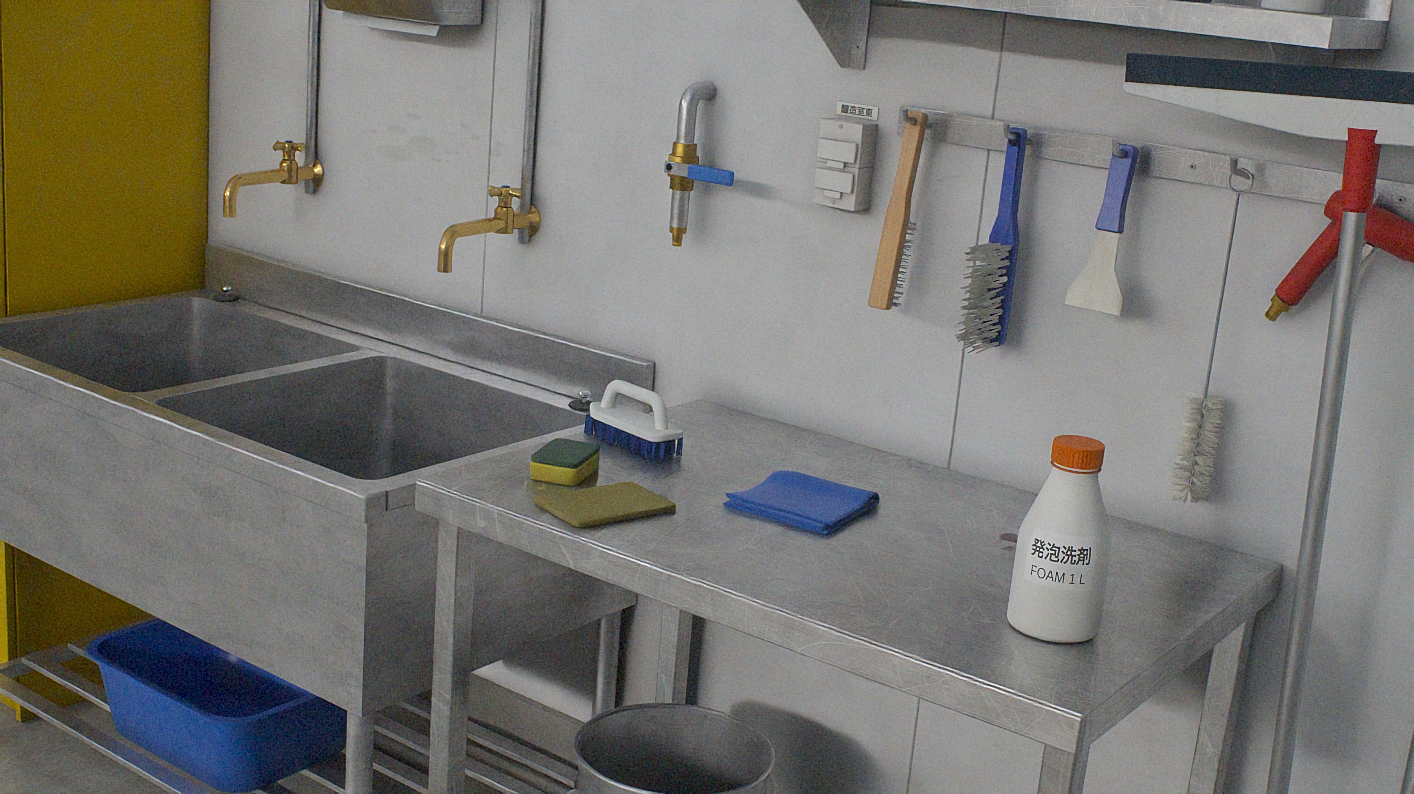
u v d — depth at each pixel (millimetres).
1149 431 2240
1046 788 1747
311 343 3107
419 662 2425
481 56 2846
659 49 2620
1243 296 2134
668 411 2598
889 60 2382
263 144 3220
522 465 2283
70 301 3143
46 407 2705
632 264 2723
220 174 3312
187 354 3306
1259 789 2228
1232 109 1911
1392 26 1972
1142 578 2061
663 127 2641
